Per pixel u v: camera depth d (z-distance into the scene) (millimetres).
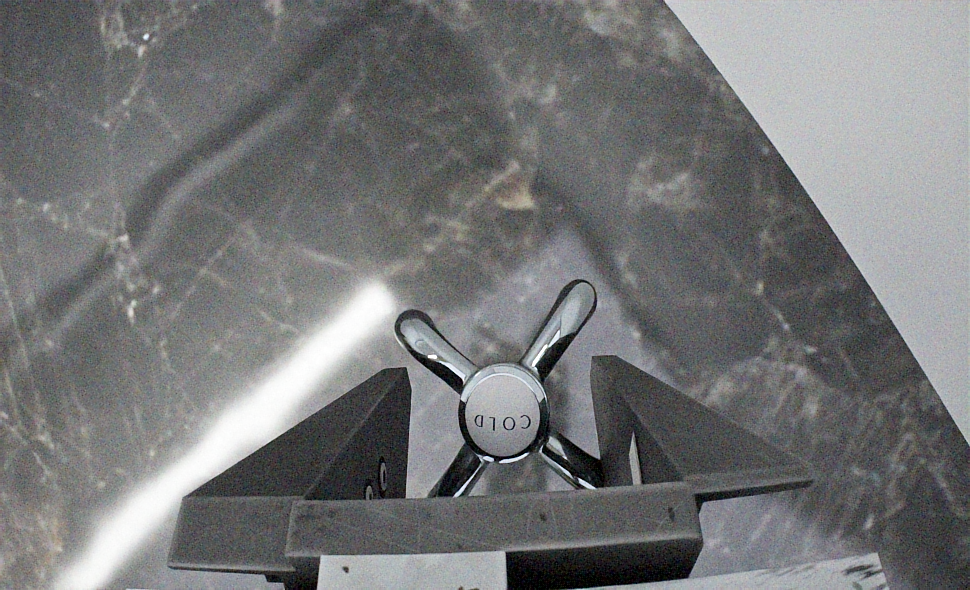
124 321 362
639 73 354
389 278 355
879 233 302
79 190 368
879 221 296
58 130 371
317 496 92
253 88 365
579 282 173
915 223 270
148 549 355
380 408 142
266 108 364
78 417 361
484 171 356
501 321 351
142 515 356
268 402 356
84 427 361
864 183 289
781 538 338
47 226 368
